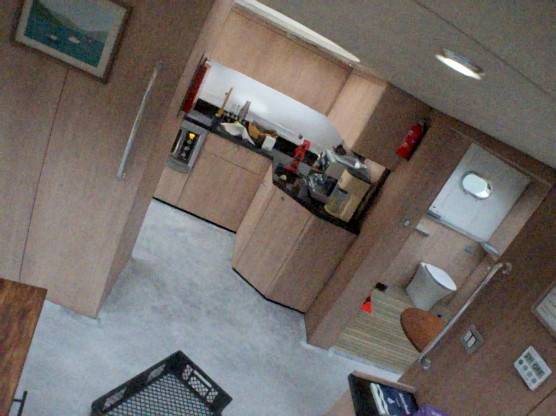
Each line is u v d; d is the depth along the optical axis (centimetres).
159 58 162.0
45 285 208.6
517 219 439.6
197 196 372.3
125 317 234.2
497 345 135.1
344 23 93.0
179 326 250.7
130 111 171.0
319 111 377.8
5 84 162.5
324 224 291.3
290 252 302.0
